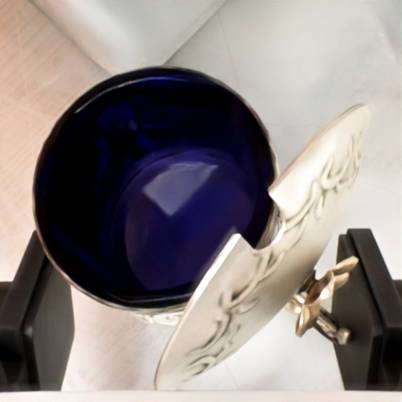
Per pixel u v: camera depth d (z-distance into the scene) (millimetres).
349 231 165
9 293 143
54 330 155
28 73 238
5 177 231
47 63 238
